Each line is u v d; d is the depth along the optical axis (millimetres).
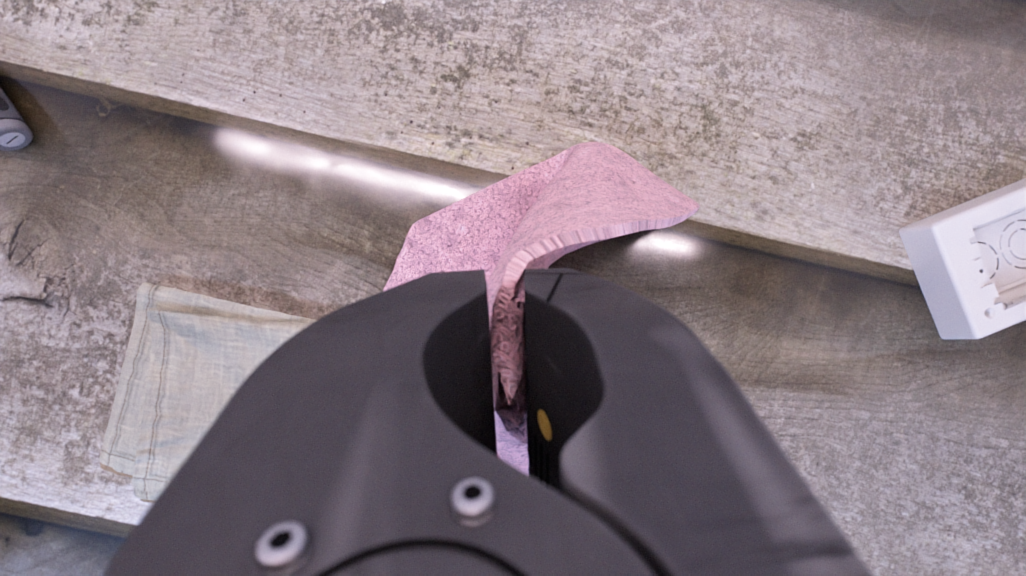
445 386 85
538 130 333
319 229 327
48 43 324
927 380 338
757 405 334
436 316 82
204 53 327
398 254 329
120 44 326
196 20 328
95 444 321
